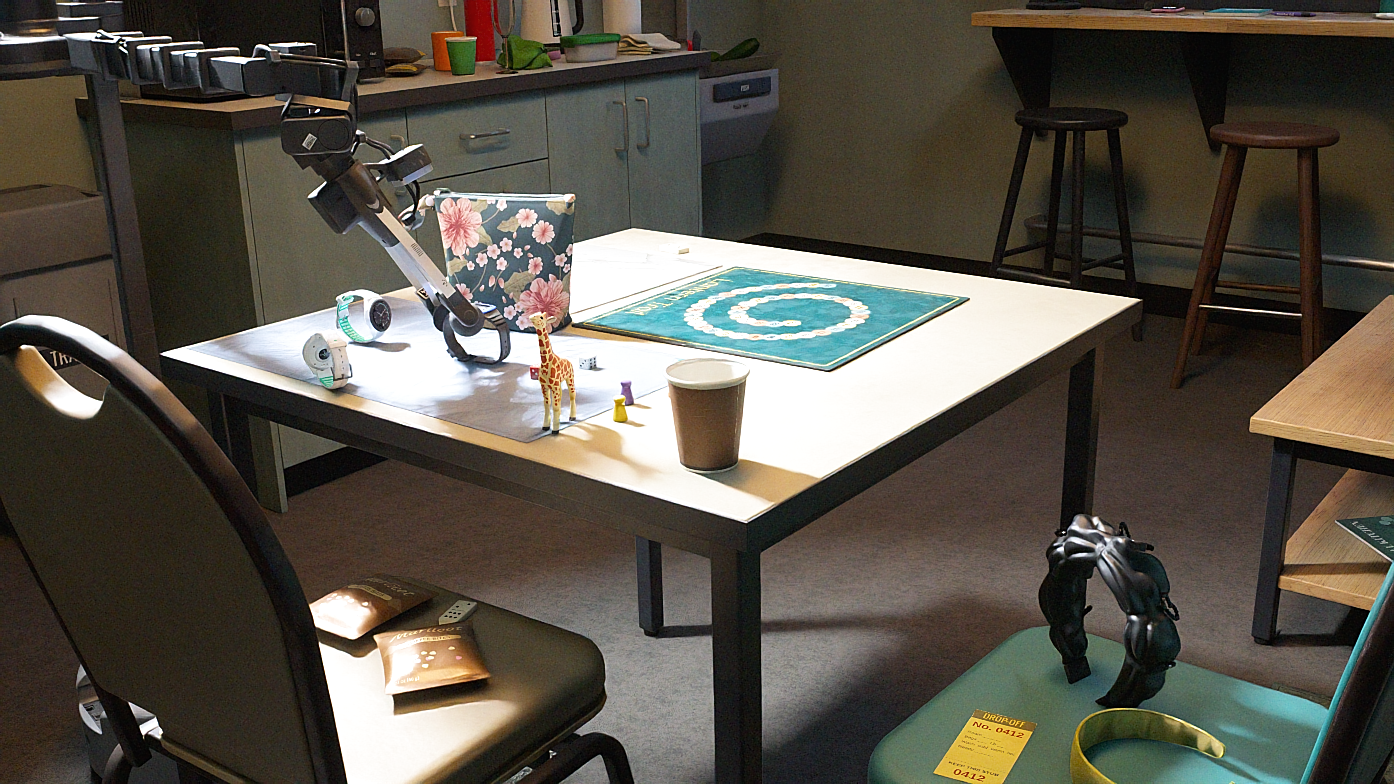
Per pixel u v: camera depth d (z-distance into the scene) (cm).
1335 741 91.7
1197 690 134.7
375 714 133.9
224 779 134.0
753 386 150.9
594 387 151.6
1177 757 123.8
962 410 145.2
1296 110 409.0
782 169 529.6
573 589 269.9
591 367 157.9
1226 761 123.0
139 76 167.5
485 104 335.6
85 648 130.5
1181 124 431.3
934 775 122.2
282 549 103.3
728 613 125.1
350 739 129.7
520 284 172.2
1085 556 130.2
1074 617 136.7
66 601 127.7
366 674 141.3
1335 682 229.8
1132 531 289.9
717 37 497.3
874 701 227.9
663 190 395.6
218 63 146.8
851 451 131.3
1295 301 424.0
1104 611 256.1
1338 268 413.6
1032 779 121.2
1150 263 449.5
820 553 283.2
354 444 155.9
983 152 475.8
